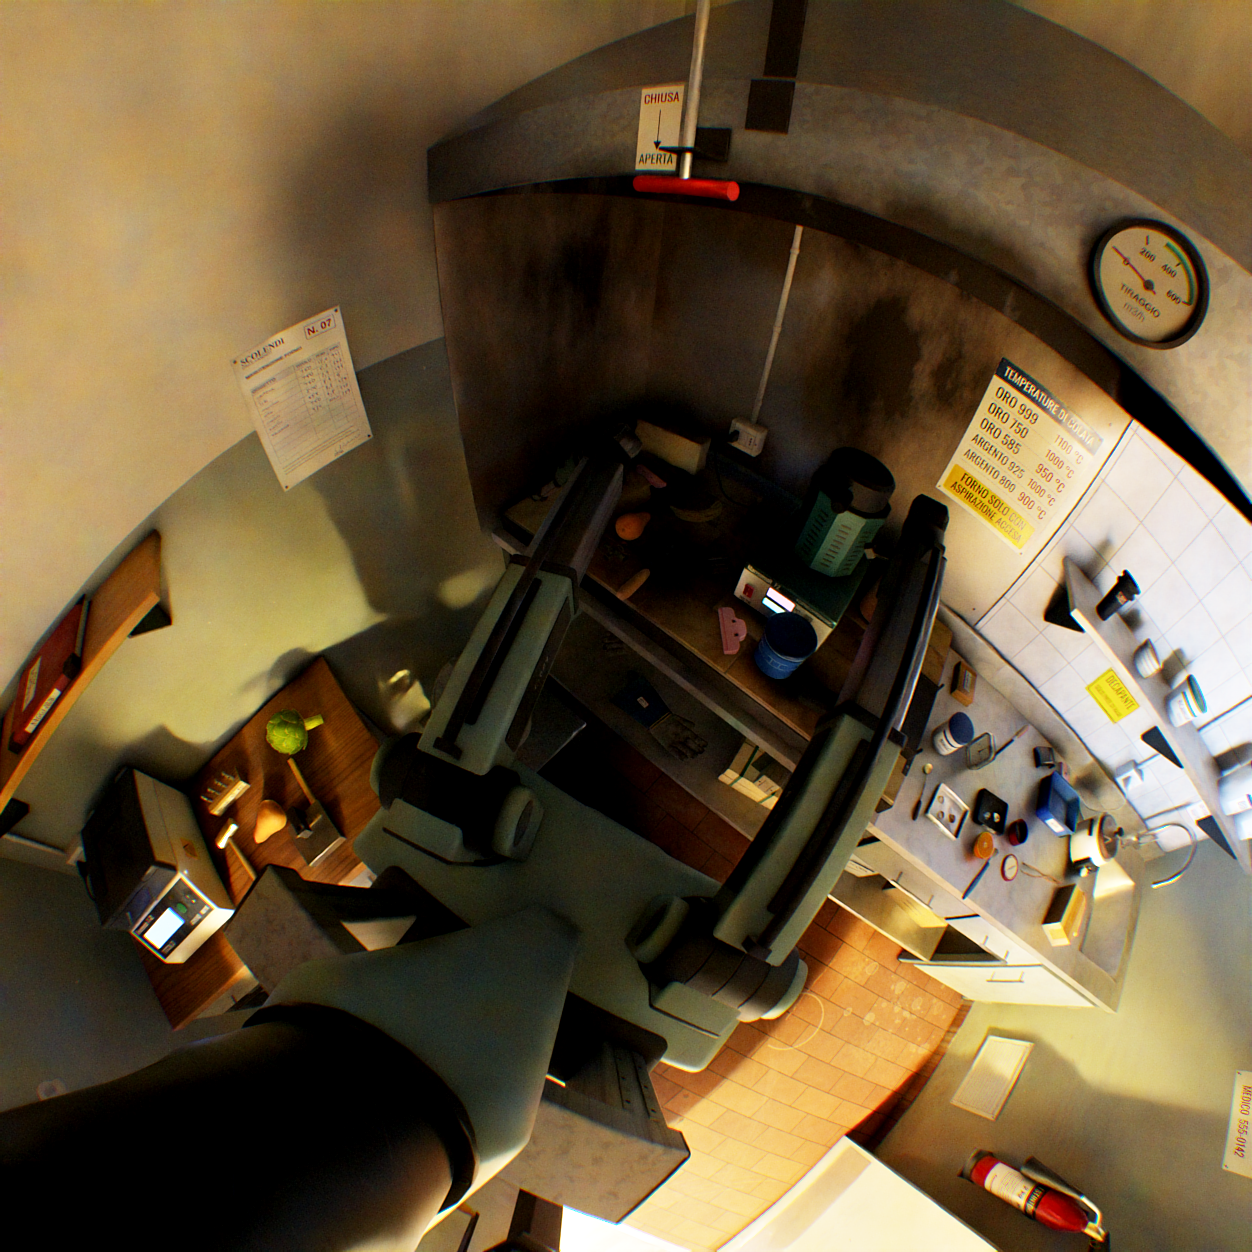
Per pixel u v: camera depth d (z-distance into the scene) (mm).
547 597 507
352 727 800
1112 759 625
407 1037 59
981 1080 465
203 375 337
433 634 1234
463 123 269
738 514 1140
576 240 680
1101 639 460
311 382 517
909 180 123
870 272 572
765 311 824
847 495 647
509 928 250
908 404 739
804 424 984
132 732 461
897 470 872
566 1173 114
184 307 233
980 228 115
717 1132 739
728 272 798
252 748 732
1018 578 749
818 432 971
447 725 394
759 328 871
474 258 568
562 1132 142
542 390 963
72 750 305
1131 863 513
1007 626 835
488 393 849
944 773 797
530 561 497
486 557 1224
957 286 447
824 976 1162
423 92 202
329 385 550
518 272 660
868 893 1166
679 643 905
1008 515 690
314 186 247
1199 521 230
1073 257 75
